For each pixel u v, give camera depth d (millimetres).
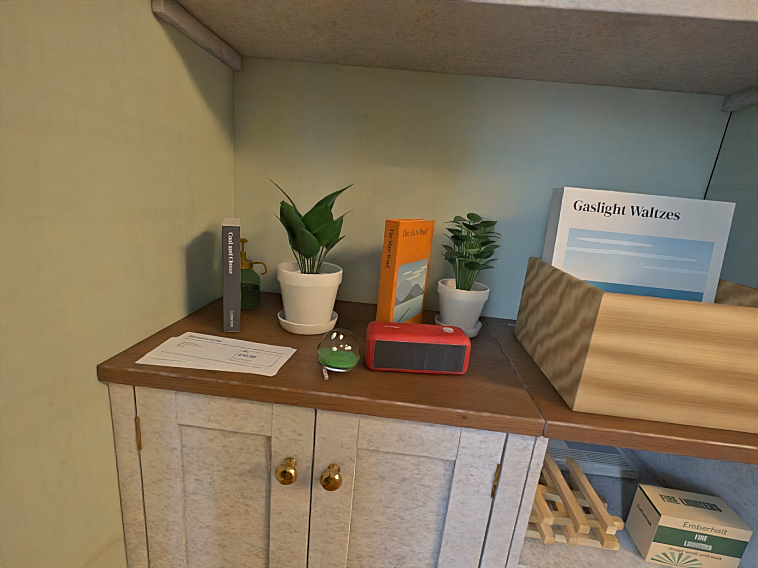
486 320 895
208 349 603
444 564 592
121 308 568
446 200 867
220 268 871
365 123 838
